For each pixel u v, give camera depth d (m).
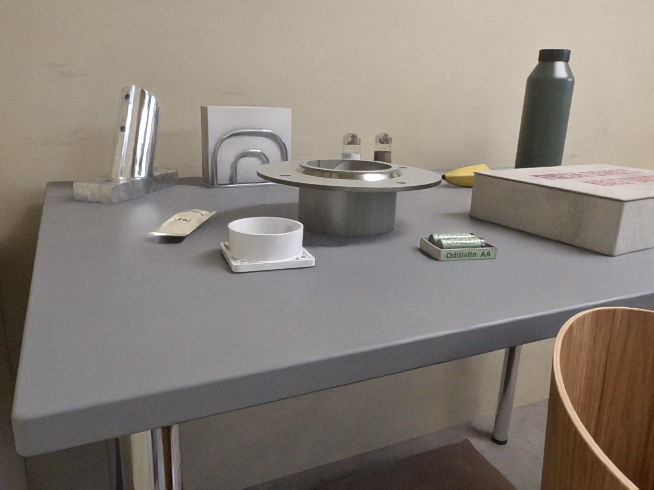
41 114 0.846
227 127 0.842
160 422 0.283
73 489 1.042
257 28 0.958
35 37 0.815
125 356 0.309
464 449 1.272
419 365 0.356
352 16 1.032
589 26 1.310
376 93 1.100
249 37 0.956
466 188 0.944
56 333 0.335
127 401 0.271
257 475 1.233
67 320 0.354
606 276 0.489
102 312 0.368
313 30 1.005
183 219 0.567
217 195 0.792
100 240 0.539
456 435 1.452
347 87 1.068
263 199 0.776
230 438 1.172
